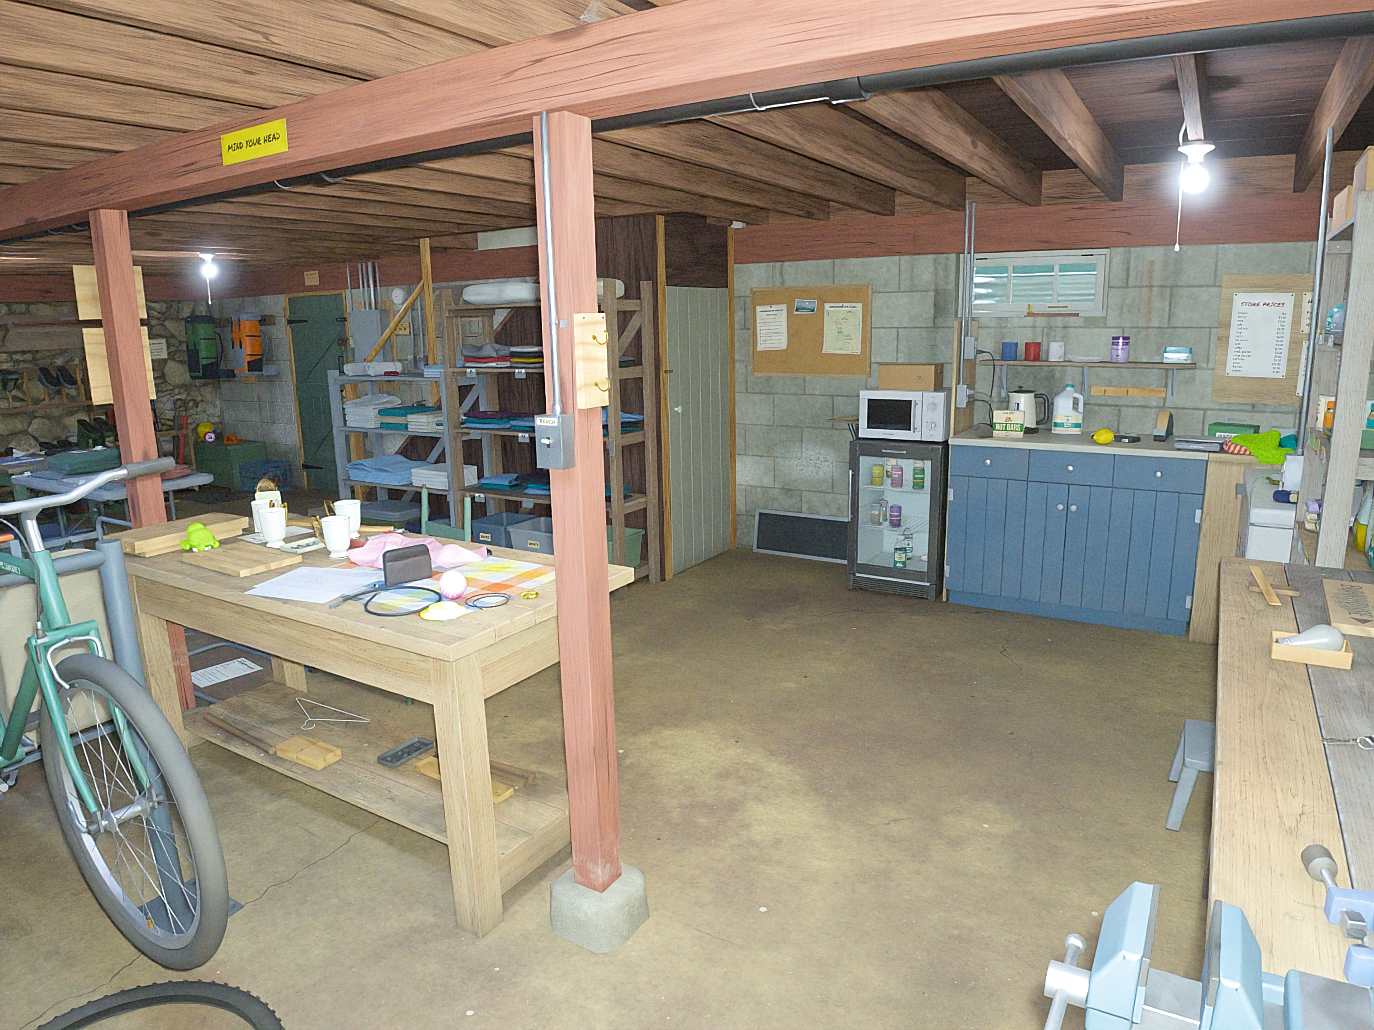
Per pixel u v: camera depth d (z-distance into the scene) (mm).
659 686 3674
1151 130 3495
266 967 2045
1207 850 2423
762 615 4532
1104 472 4074
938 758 3014
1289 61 2482
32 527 1634
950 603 4653
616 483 4672
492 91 1803
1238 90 2828
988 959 2040
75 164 2806
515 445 5560
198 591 2425
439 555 2569
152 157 2511
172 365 8351
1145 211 4260
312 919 2223
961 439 4370
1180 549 3962
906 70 1606
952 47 1370
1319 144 2843
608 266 4926
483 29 1685
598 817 2097
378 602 2198
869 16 1379
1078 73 2670
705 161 3186
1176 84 2779
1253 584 1894
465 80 1835
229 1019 1878
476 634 1963
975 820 2629
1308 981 626
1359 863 927
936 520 4535
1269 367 4078
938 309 4905
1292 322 3992
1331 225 2565
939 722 3285
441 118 1890
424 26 2047
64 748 1617
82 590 3031
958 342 4421
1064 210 4455
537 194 1825
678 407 5049
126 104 2211
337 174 2493
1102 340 4485
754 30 1484
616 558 4767
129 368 2913
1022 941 2096
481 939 2151
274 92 2155
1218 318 4187
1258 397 4128
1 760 1966
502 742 3198
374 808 2429
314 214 4490
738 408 5692
